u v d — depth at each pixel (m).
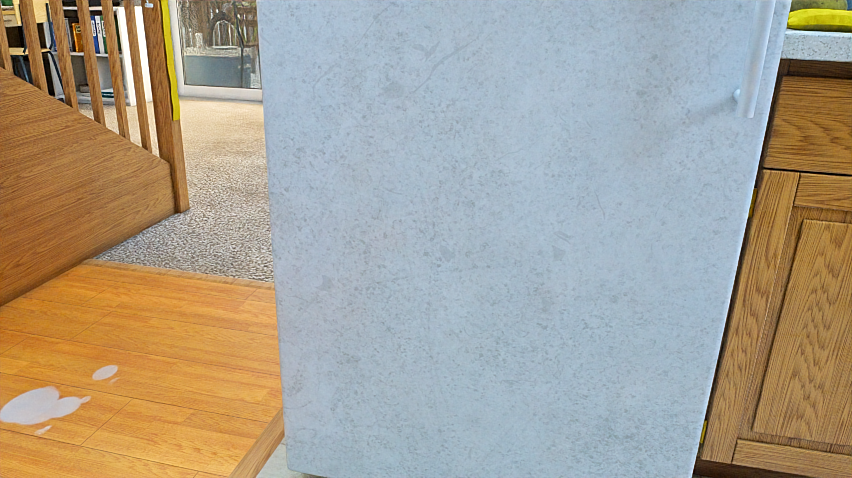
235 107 5.410
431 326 1.128
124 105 2.509
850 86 0.995
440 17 0.946
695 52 0.883
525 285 1.060
